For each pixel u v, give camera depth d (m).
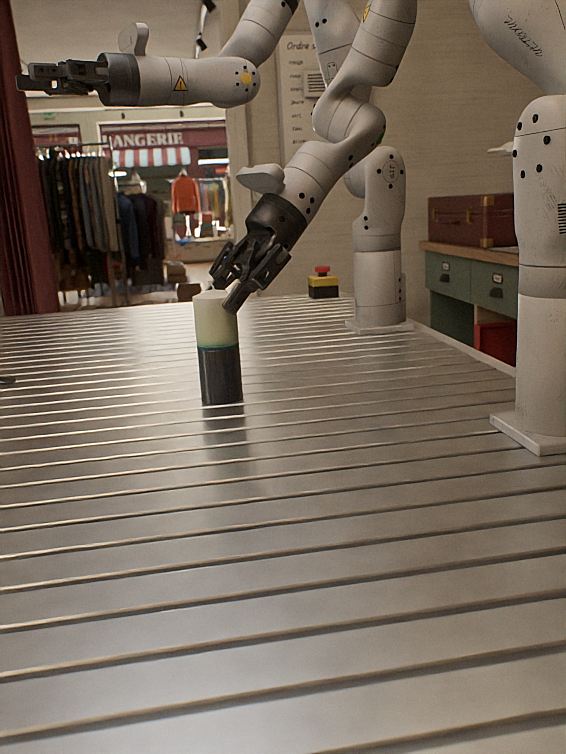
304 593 0.482
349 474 0.681
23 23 7.014
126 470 0.724
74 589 0.503
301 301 1.812
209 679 0.401
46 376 1.150
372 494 0.634
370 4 0.913
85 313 1.810
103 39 7.874
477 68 2.936
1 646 0.442
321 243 3.004
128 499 0.652
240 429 0.837
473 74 2.939
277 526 0.582
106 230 5.242
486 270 2.369
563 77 0.717
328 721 0.364
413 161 2.984
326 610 0.461
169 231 12.896
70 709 0.383
